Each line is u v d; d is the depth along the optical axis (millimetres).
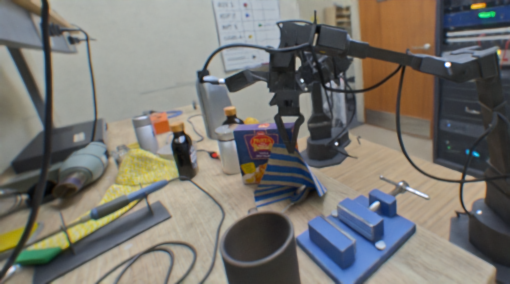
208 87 797
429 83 2538
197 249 387
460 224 608
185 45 1917
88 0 1556
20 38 471
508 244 484
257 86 2341
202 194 534
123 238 421
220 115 835
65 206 549
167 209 495
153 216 468
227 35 2091
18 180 622
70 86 1560
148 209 492
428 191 757
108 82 1666
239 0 2109
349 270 311
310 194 496
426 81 2557
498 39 1575
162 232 432
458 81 415
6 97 1009
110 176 664
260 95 2374
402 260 332
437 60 412
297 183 499
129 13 1682
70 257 396
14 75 1146
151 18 1760
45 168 313
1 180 722
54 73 1513
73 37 924
